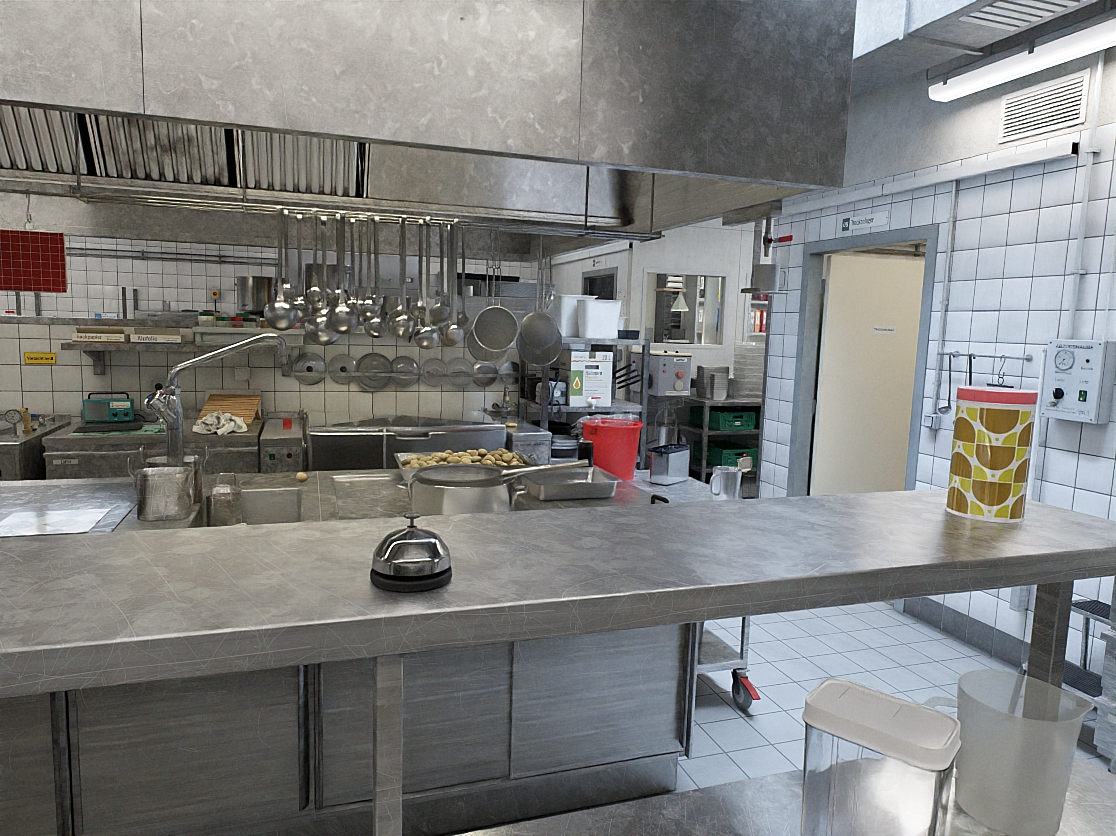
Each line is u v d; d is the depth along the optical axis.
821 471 5.035
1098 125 3.087
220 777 1.946
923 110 3.960
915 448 4.023
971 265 3.683
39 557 0.798
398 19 1.731
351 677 2.045
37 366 4.288
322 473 2.889
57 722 1.785
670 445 3.446
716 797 1.029
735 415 7.702
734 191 2.699
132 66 1.577
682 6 1.946
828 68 2.106
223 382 4.611
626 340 4.722
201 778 1.931
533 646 2.185
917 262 5.071
